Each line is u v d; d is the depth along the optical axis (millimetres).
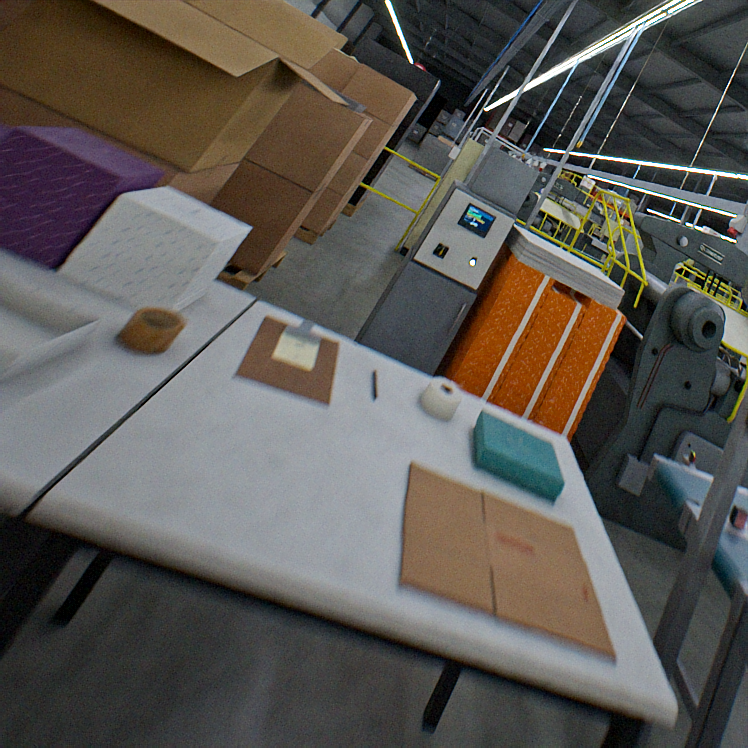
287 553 742
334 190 4481
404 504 958
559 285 2779
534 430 1546
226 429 901
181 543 678
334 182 4489
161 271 1109
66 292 1015
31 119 1712
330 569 754
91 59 1784
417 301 2512
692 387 3018
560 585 969
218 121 1902
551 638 849
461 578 859
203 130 1882
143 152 1807
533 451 1306
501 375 2448
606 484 2777
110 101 1790
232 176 3042
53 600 1168
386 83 4745
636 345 3883
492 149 2882
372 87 4700
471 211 2658
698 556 1275
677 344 3025
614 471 2801
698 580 1266
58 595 1182
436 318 2529
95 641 1140
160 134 1833
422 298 2521
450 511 999
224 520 738
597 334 2628
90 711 1033
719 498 1314
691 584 1259
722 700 1484
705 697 1529
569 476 1395
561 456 1480
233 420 930
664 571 2581
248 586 717
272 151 3129
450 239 2612
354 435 1073
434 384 1365
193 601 1319
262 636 1328
